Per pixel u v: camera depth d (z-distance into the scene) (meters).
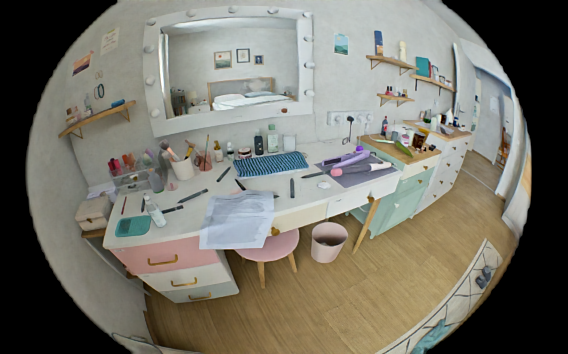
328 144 1.092
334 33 0.810
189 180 0.780
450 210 1.484
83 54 0.340
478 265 0.761
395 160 0.986
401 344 0.457
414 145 1.041
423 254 1.106
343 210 0.763
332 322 0.770
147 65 0.569
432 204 1.611
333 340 0.646
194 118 0.788
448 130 1.215
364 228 1.066
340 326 0.735
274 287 1.029
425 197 1.316
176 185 0.727
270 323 0.791
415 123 1.281
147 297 0.829
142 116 0.715
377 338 0.586
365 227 1.058
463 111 1.512
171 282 0.618
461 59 1.067
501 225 0.999
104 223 0.547
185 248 0.559
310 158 0.937
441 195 1.584
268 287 1.029
